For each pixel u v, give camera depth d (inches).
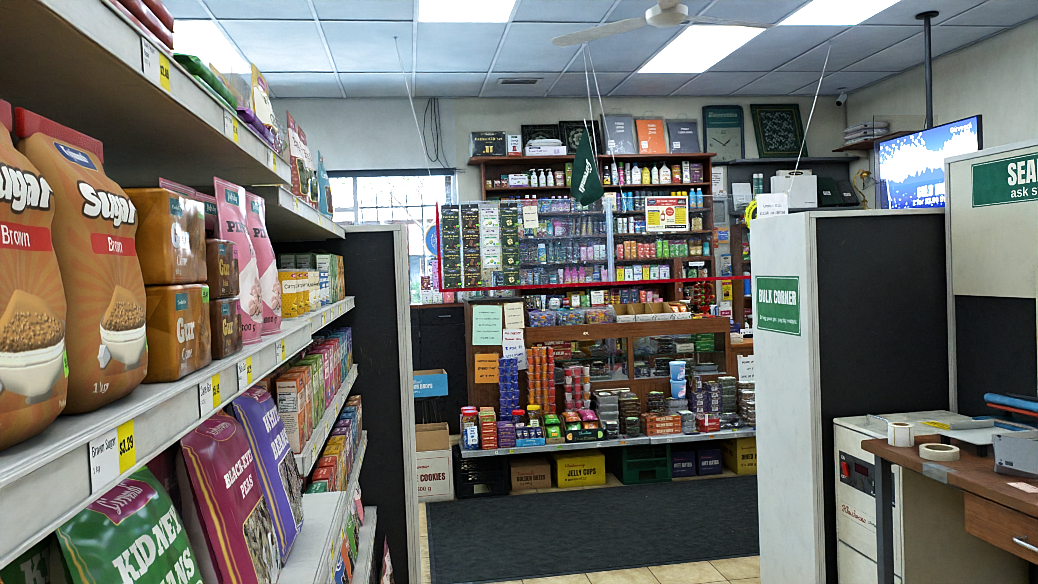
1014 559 92.03
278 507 35.41
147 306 20.55
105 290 16.40
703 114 279.59
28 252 13.49
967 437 80.53
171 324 20.71
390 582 89.57
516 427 188.49
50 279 13.95
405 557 96.53
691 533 154.59
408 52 210.91
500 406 196.70
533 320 201.81
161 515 21.46
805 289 103.69
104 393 16.50
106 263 16.51
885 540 86.14
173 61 22.97
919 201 198.56
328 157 261.49
